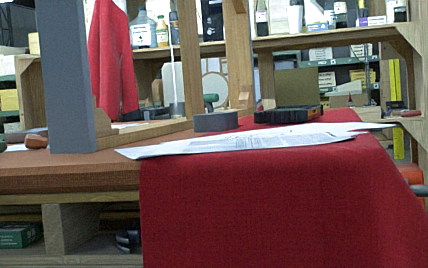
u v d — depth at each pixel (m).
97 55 3.014
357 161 0.763
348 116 1.431
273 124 1.399
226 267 0.814
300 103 8.361
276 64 11.296
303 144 0.882
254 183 0.795
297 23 2.884
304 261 0.791
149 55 3.100
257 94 7.612
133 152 0.991
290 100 8.407
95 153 1.034
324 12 2.959
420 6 2.704
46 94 1.084
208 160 0.820
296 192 0.782
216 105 7.756
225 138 1.103
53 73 1.073
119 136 1.157
